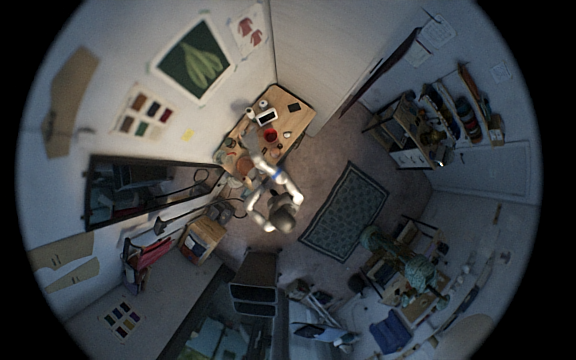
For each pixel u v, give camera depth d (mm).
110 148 309
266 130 1061
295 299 1932
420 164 1363
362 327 1329
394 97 1343
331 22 357
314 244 2036
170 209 1043
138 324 422
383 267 1694
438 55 453
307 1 301
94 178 266
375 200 1978
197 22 276
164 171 706
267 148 1157
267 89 1168
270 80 1083
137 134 409
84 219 239
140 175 532
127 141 378
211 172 1356
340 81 686
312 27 435
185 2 172
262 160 736
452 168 1195
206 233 1647
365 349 903
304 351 996
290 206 892
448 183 1438
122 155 384
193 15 239
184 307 964
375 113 1809
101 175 299
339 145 1975
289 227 712
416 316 771
